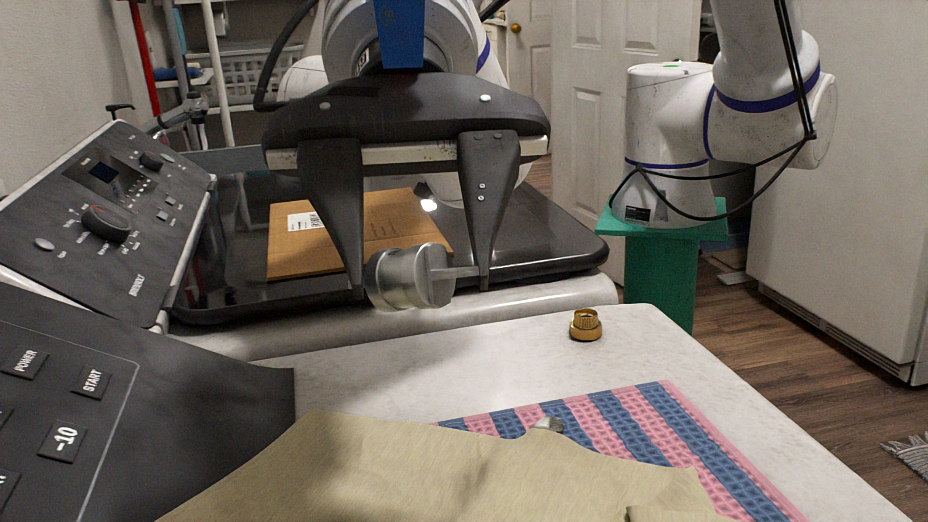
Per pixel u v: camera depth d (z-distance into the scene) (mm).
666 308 1395
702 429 502
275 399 570
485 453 485
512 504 406
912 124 1897
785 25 999
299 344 694
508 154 348
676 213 1293
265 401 563
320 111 363
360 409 556
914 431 1956
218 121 2892
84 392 464
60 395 453
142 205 926
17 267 620
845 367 2283
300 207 1001
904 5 1869
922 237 1918
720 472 458
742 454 474
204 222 976
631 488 444
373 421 537
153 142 1199
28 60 1219
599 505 414
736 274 2983
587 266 783
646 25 2472
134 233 837
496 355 625
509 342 646
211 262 825
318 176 335
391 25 371
